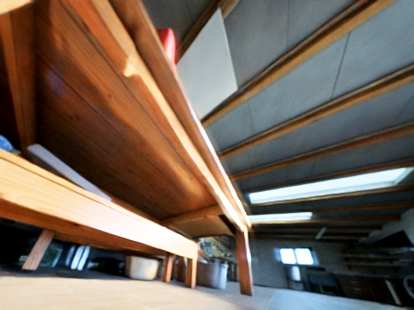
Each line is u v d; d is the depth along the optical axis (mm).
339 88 1178
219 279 1056
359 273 3811
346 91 1185
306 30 954
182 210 976
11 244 895
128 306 312
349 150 1560
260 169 2197
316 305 845
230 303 521
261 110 1466
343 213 2844
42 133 502
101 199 459
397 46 930
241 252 1005
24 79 311
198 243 3983
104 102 378
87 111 407
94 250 1637
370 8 793
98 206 454
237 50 1113
